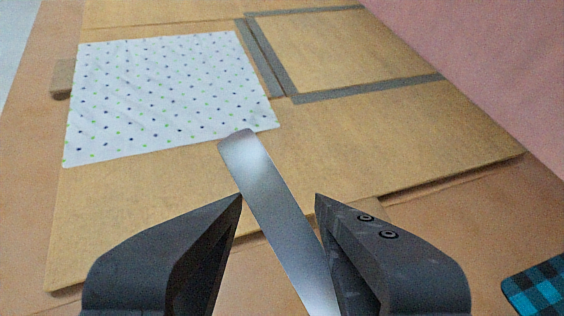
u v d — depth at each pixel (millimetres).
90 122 366
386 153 377
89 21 524
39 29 520
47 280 247
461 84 511
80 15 563
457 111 448
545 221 349
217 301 262
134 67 447
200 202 308
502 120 457
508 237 330
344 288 104
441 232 327
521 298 286
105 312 66
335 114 418
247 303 263
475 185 375
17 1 2062
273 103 422
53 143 360
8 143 354
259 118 398
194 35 523
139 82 425
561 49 370
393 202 347
